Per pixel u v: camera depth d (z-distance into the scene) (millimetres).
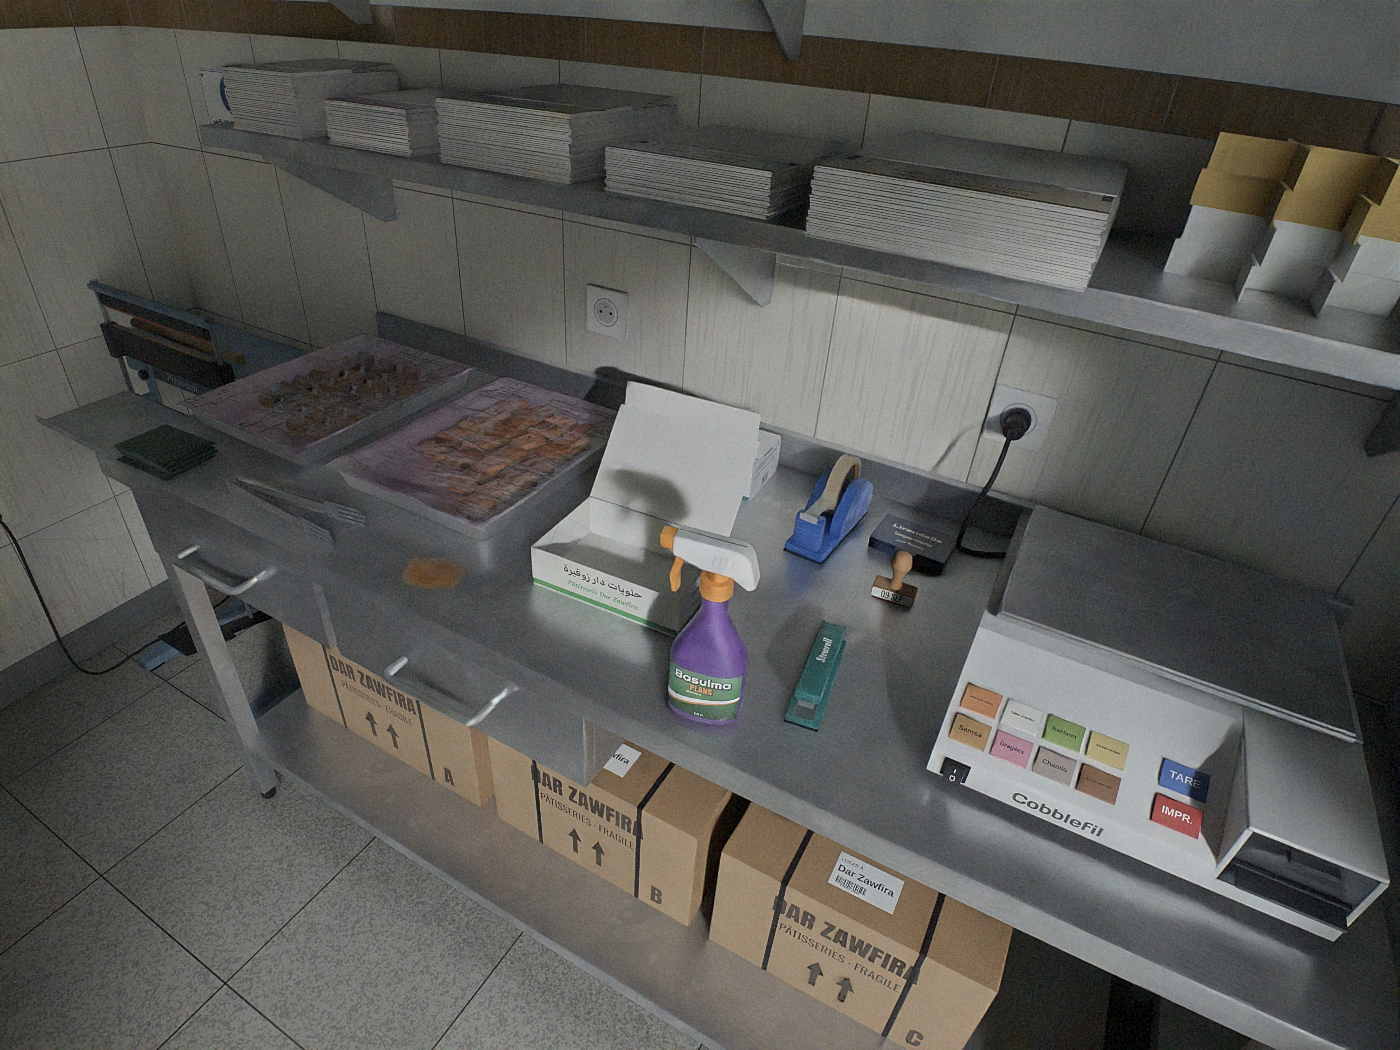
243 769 1781
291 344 1864
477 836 1461
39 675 1928
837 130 1041
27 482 1770
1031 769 745
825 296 1161
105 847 1592
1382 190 628
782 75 1042
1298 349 649
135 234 1807
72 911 1475
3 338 1637
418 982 1421
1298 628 837
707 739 821
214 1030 1325
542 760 993
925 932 1089
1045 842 738
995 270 719
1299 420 935
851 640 963
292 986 1397
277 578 1121
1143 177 898
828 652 884
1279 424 947
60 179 1634
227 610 2169
